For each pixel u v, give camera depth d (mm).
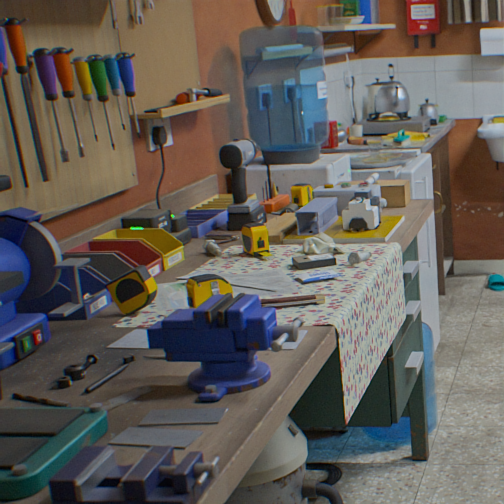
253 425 1291
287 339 1422
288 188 3086
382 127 4427
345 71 4751
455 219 5296
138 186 2487
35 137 1882
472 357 4028
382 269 2118
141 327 1747
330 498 2417
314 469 3025
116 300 1810
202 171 2918
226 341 1411
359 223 2430
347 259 2193
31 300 1805
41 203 1978
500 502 2803
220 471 1160
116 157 2305
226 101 2849
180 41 2726
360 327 1886
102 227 2250
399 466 3059
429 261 3588
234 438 1252
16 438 1195
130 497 1046
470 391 3657
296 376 1471
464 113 5126
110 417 1338
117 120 2312
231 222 2555
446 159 5171
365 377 1924
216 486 1137
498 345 4164
